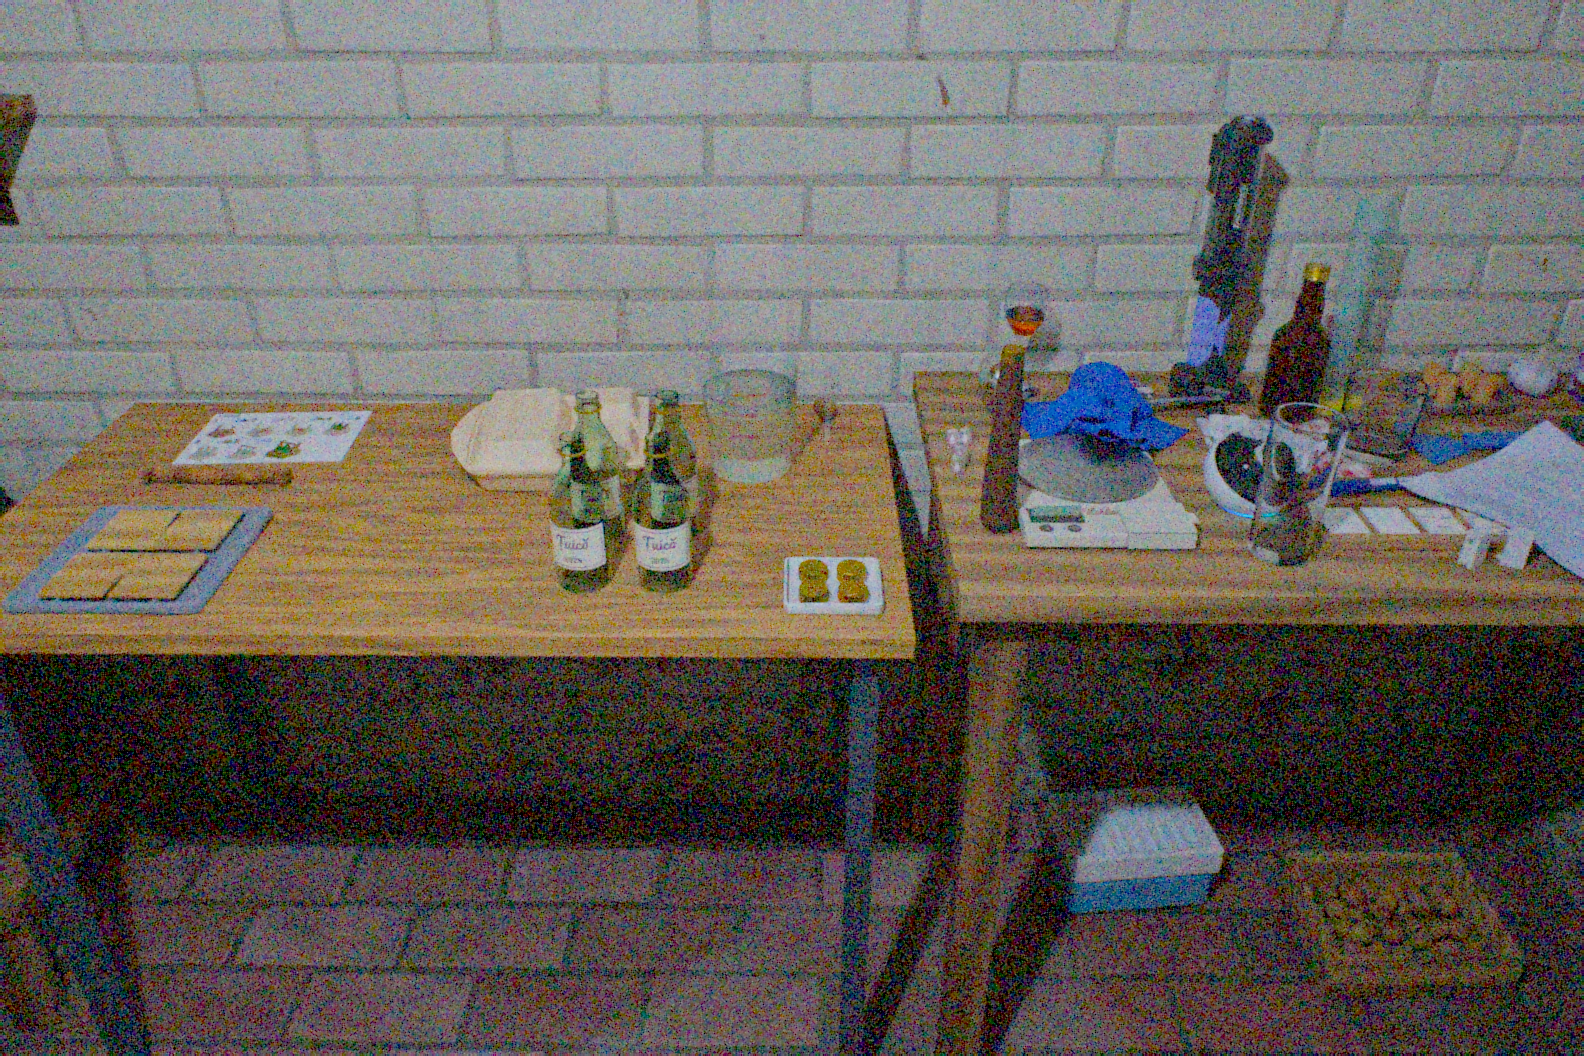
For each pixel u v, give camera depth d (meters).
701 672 1.886
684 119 1.468
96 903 1.839
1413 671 1.864
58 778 1.651
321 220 1.536
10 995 1.604
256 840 1.955
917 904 1.831
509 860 1.914
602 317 1.596
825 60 1.432
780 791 2.009
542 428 1.429
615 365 1.629
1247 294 1.568
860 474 1.456
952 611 1.711
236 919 1.809
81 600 1.217
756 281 1.568
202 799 2.037
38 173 1.512
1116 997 1.682
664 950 1.756
